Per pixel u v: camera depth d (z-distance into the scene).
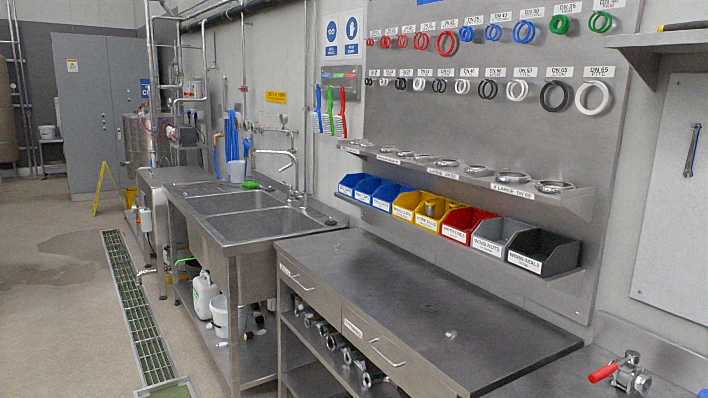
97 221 5.176
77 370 2.551
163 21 5.909
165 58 6.038
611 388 1.110
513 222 1.480
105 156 6.044
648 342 1.177
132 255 4.219
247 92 3.388
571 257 1.283
